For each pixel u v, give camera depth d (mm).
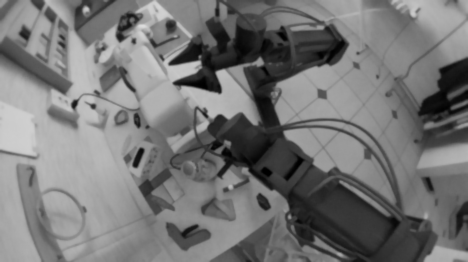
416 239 94
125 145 587
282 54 338
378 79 1523
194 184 556
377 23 1304
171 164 521
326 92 1469
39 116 266
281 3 1802
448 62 721
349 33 1692
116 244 324
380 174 1273
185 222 525
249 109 615
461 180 682
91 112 577
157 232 514
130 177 560
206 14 1416
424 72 1092
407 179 1243
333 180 164
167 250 499
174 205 538
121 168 568
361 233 128
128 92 645
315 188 166
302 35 339
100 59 653
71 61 545
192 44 308
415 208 1155
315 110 1423
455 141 820
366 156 1317
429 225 777
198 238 489
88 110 559
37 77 285
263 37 284
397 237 103
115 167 556
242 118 251
